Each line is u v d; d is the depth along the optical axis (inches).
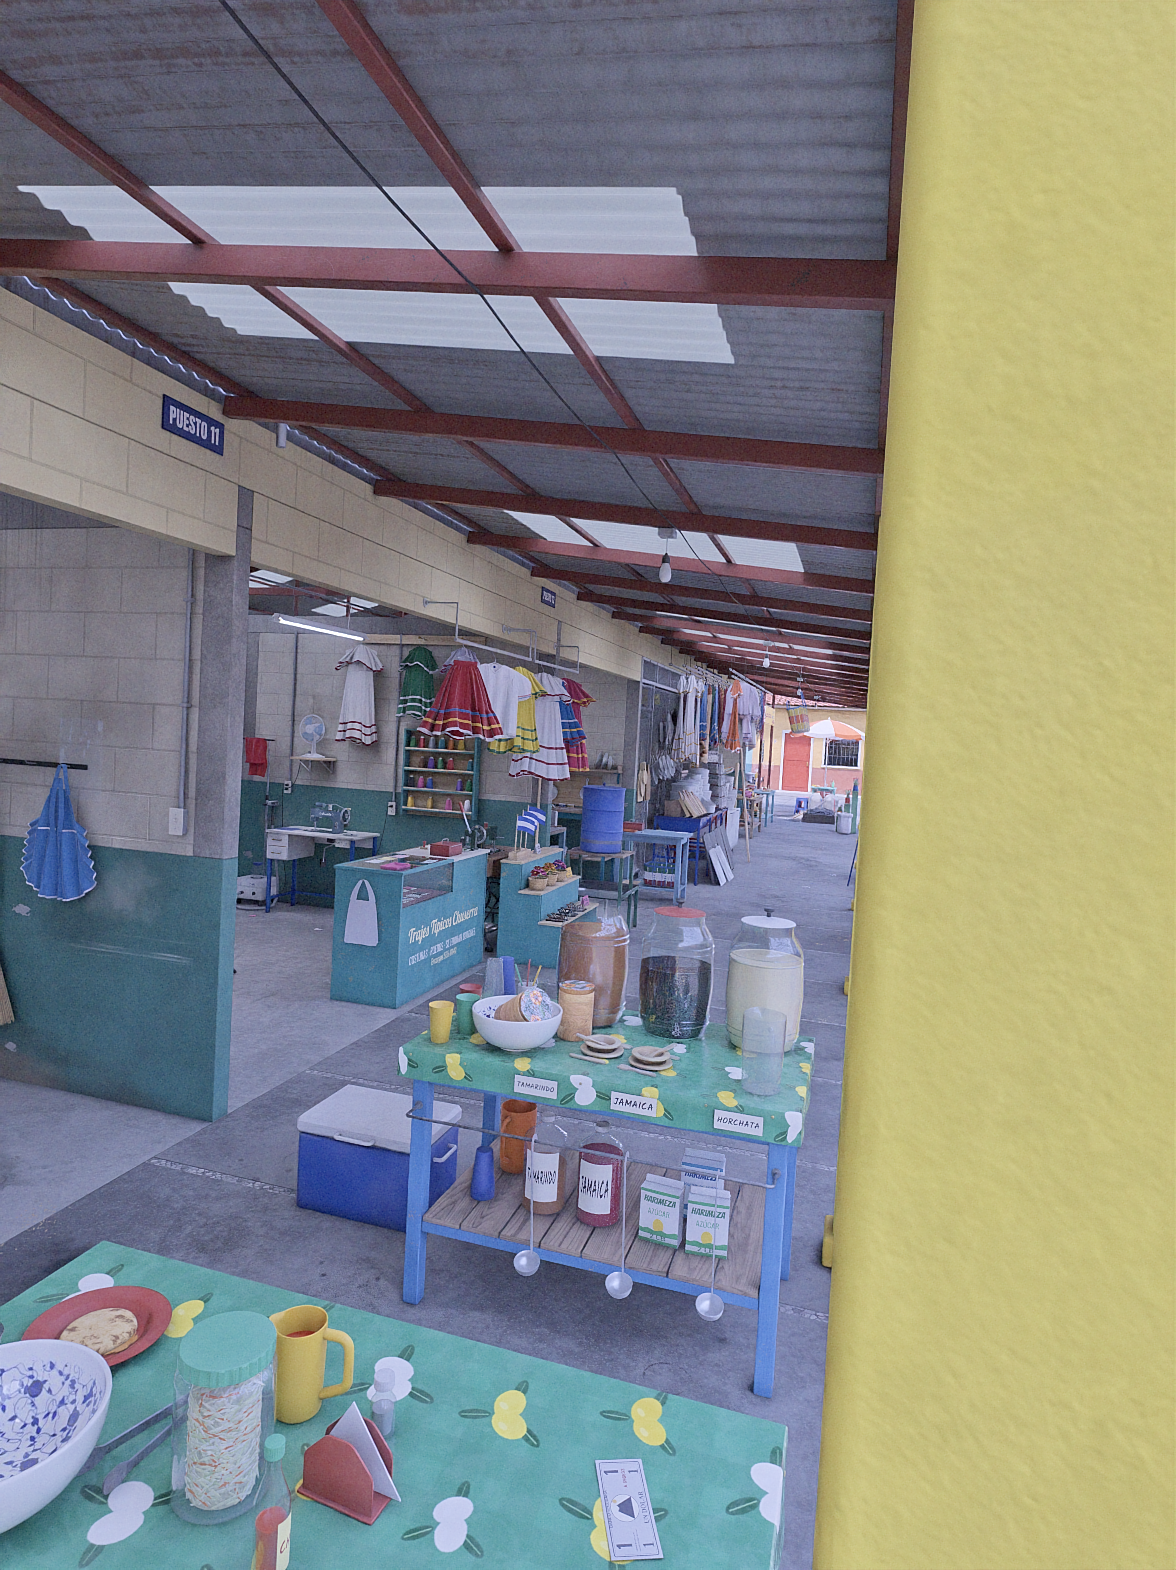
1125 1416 7.11
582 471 162.35
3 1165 137.02
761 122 61.16
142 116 73.07
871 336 88.67
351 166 74.68
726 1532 46.73
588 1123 163.37
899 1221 7.59
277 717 343.06
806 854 588.89
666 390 113.14
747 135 62.12
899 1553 7.63
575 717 293.18
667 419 124.74
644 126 63.67
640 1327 107.50
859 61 53.94
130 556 158.29
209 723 153.98
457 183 71.76
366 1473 46.27
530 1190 110.69
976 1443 7.44
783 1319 110.46
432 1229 108.66
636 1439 52.59
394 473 190.52
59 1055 164.83
